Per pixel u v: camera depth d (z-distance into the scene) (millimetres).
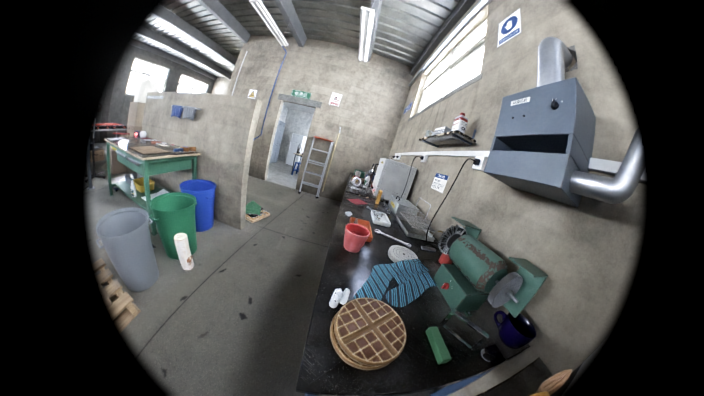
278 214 2208
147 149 708
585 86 200
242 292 876
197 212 1106
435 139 1196
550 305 264
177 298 534
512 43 539
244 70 2695
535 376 138
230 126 1223
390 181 1718
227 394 262
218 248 1129
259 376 432
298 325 831
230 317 662
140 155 571
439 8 1267
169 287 550
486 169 528
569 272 246
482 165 775
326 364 206
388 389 177
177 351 283
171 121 1079
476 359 240
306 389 149
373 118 3311
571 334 147
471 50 1151
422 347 280
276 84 2911
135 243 365
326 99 3123
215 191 1380
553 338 195
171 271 653
